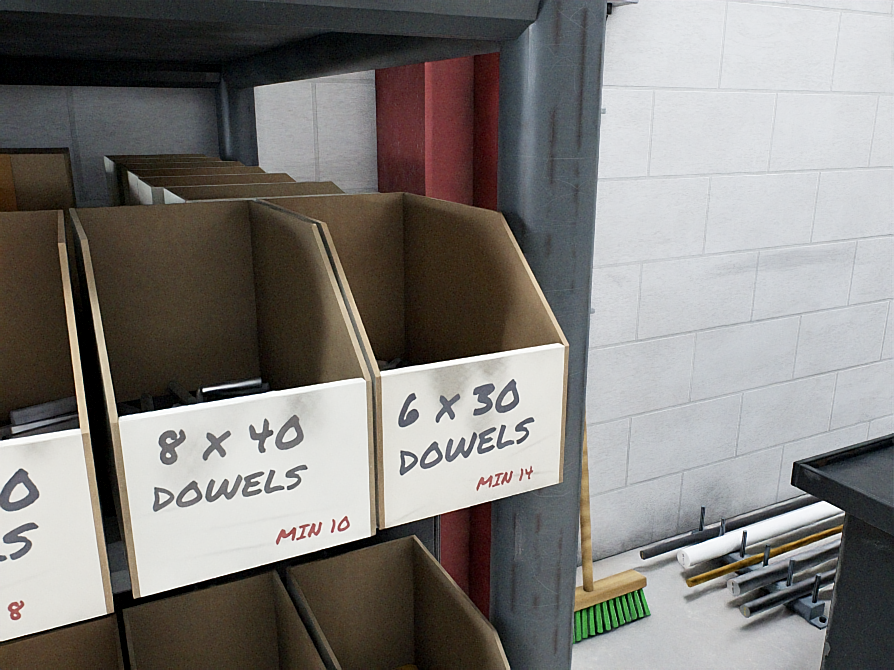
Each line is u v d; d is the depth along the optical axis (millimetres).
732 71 1814
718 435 2113
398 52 630
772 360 2141
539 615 546
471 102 1394
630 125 1715
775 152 1946
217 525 346
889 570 1338
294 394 348
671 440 2030
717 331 2009
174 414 325
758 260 2015
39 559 308
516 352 409
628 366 1893
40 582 310
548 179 461
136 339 518
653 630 1743
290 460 356
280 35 788
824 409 2309
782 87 1902
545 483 439
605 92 1662
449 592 608
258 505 353
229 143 1253
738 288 2006
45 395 495
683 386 2001
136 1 348
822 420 2318
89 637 556
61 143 1210
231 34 780
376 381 371
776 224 2013
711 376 2041
